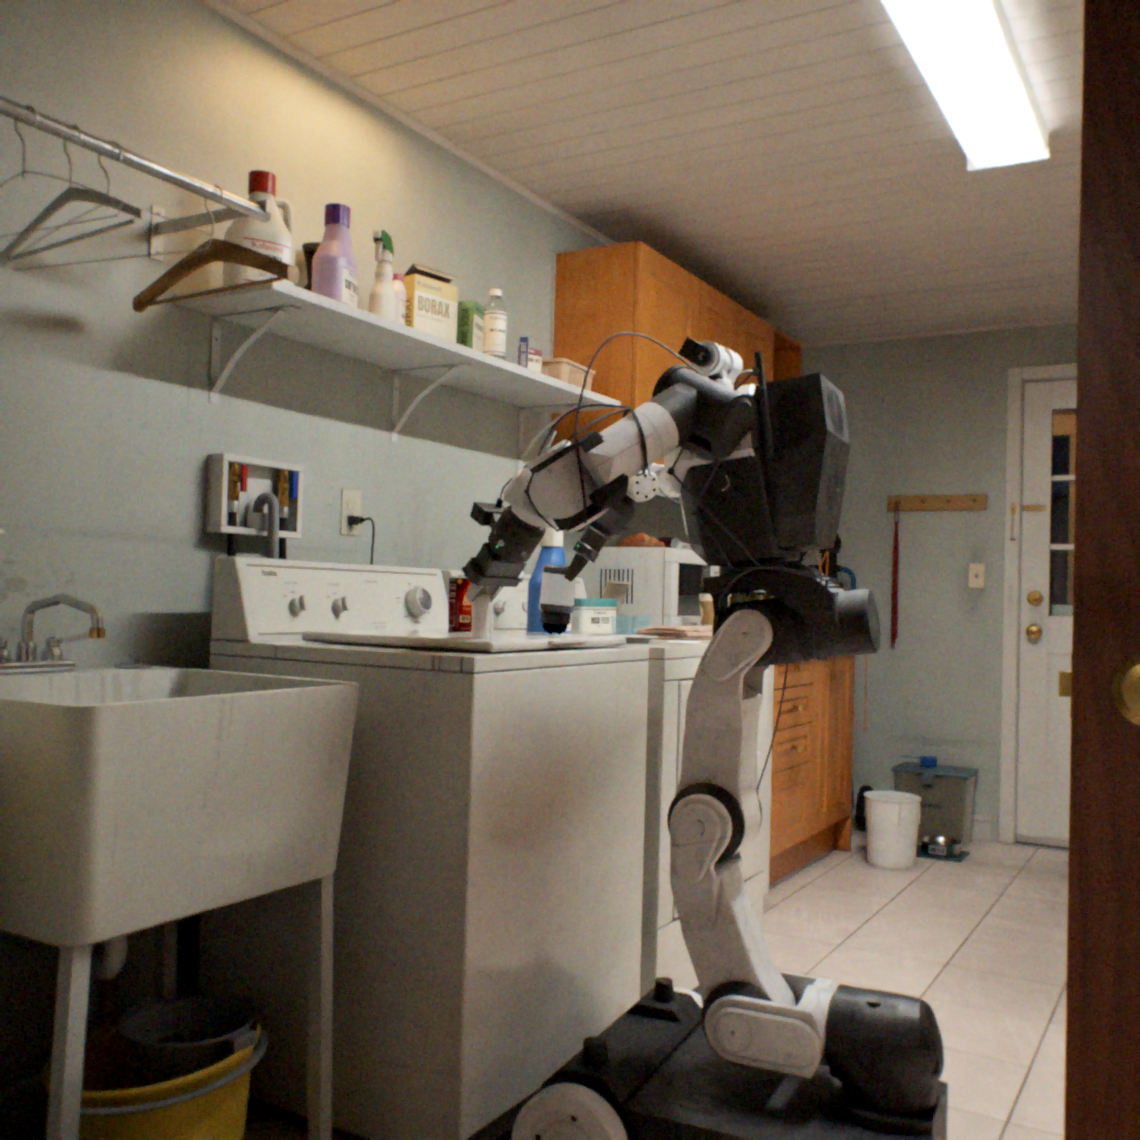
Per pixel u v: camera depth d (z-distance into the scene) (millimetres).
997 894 3979
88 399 2149
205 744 1650
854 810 5196
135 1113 1669
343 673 2077
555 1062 2181
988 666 4931
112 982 2093
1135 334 929
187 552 2359
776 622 1937
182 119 2334
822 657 1940
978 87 2542
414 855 1978
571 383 3461
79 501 2135
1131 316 931
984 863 4457
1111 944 921
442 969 1938
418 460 3033
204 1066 1807
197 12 2365
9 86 2002
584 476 1719
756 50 2551
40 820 1505
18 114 1689
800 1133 1784
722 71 2656
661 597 3450
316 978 1921
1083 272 949
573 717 2225
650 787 2548
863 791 5013
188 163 2349
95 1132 1655
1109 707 928
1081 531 942
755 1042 1891
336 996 2057
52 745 1486
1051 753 4800
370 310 2604
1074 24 2398
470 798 1924
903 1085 1818
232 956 2196
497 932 1999
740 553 1947
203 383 2391
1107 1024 920
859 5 2347
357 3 2396
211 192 2009
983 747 4930
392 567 2657
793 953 3243
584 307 3553
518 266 3449
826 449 1891
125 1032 1849
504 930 2019
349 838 2055
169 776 1597
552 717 2155
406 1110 1966
